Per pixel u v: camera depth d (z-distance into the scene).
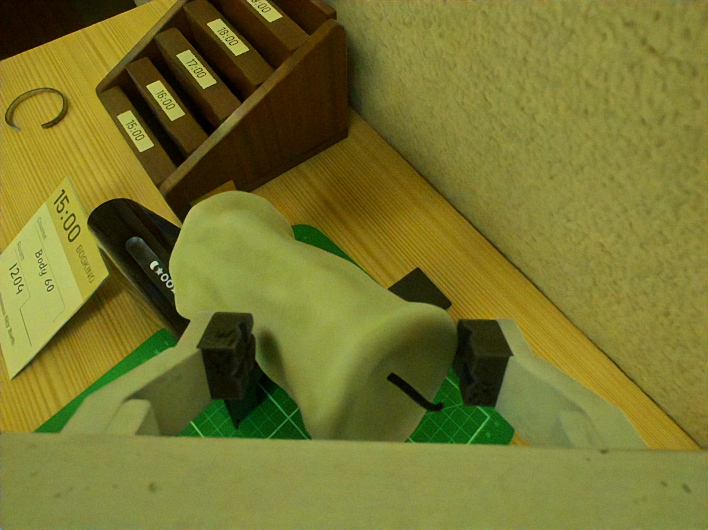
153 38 0.356
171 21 0.355
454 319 0.319
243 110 0.305
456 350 0.115
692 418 0.274
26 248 0.317
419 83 0.316
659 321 0.252
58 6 1.782
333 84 0.336
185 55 0.340
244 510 0.055
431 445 0.066
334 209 0.366
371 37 0.334
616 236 0.243
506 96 0.253
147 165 0.324
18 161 0.393
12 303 0.313
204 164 0.314
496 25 0.231
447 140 0.326
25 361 0.295
